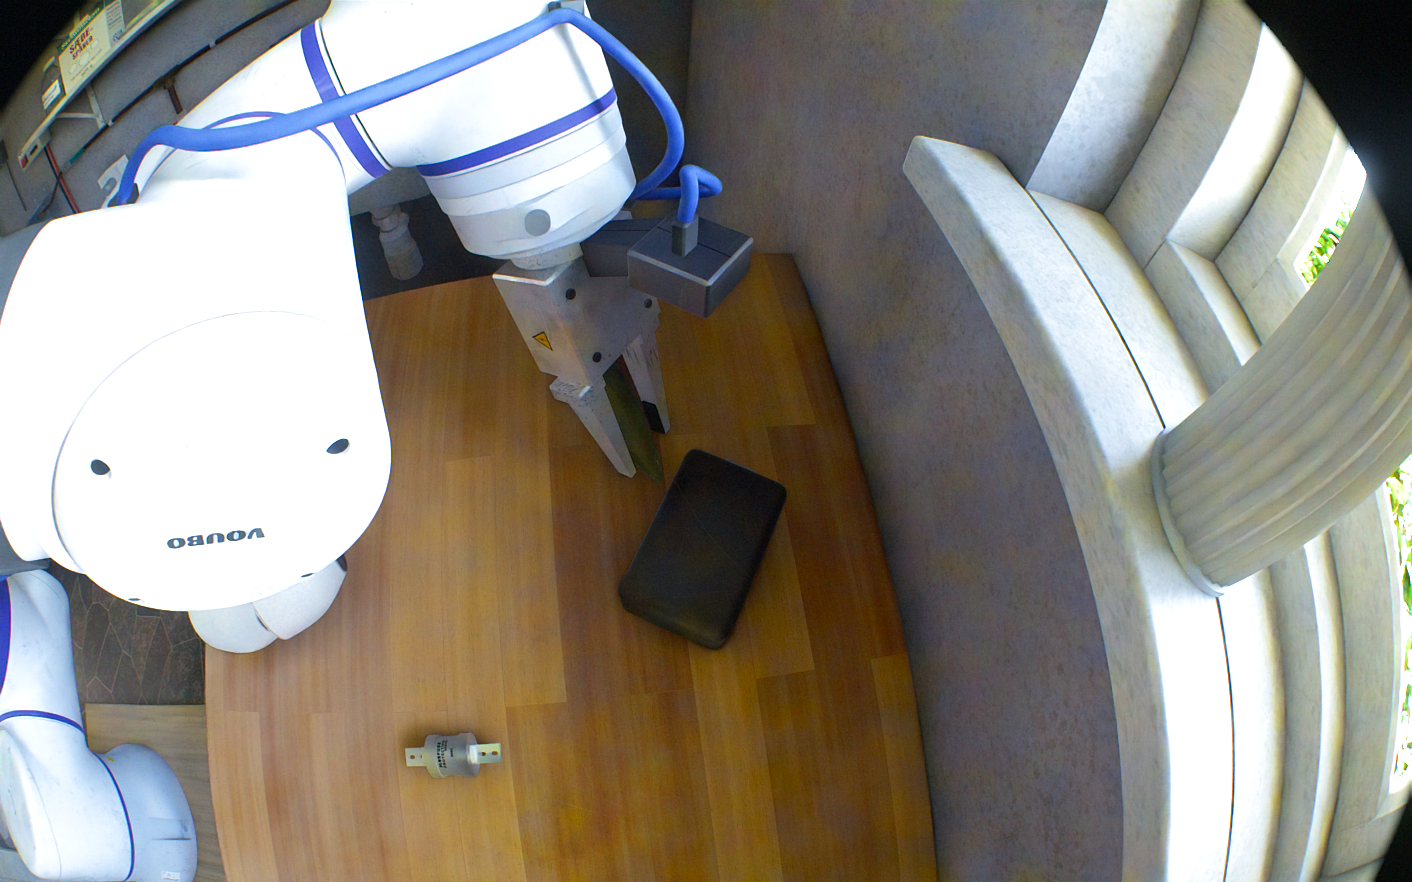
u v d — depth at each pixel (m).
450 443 0.436
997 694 0.279
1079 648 0.209
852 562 0.413
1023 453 0.243
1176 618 0.121
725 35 0.559
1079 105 0.134
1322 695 0.082
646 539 0.368
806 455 0.442
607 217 0.247
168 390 0.070
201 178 0.089
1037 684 0.241
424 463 0.430
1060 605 0.223
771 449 0.443
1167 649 0.118
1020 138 0.177
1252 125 0.058
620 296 0.307
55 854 0.175
